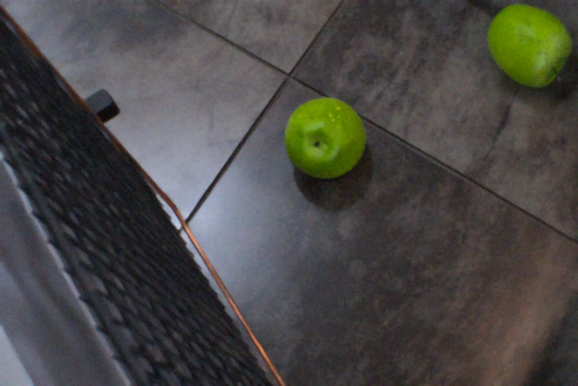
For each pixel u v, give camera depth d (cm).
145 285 52.5
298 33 124.6
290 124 113.7
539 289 114.6
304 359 112.9
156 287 57.1
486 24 124.6
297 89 122.4
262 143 120.5
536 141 119.9
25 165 40.1
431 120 120.9
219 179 119.7
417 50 123.7
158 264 62.2
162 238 72.2
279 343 113.5
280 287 115.4
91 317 48.1
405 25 124.7
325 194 118.5
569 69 122.6
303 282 115.5
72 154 53.0
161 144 120.7
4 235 42.1
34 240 47.0
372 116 121.2
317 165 112.2
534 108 121.2
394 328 113.7
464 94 121.9
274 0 126.1
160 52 124.3
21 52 61.6
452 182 118.6
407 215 117.6
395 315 114.2
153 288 52.6
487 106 121.3
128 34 125.1
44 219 39.4
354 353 113.0
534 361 112.2
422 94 122.0
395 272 115.6
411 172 119.1
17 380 33.7
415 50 123.7
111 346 48.2
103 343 47.7
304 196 118.5
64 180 46.3
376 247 116.5
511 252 116.0
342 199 118.3
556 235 116.5
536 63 115.7
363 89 122.3
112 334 38.0
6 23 61.4
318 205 118.1
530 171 118.8
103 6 126.4
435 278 115.3
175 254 72.8
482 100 121.6
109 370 45.6
